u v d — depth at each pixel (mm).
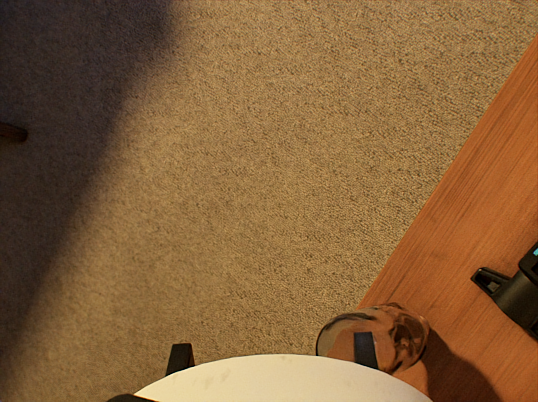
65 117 1698
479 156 461
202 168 1506
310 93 1369
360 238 1333
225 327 1497
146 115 1574
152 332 1598
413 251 487
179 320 1558
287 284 1417
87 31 1648
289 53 1388
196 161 1512
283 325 1426
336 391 132
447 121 1240
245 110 1445
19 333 1818
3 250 1832
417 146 1269
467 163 465
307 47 1367
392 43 1282
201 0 1485
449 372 478
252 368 139
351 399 131
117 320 1648
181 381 141
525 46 1169
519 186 449
